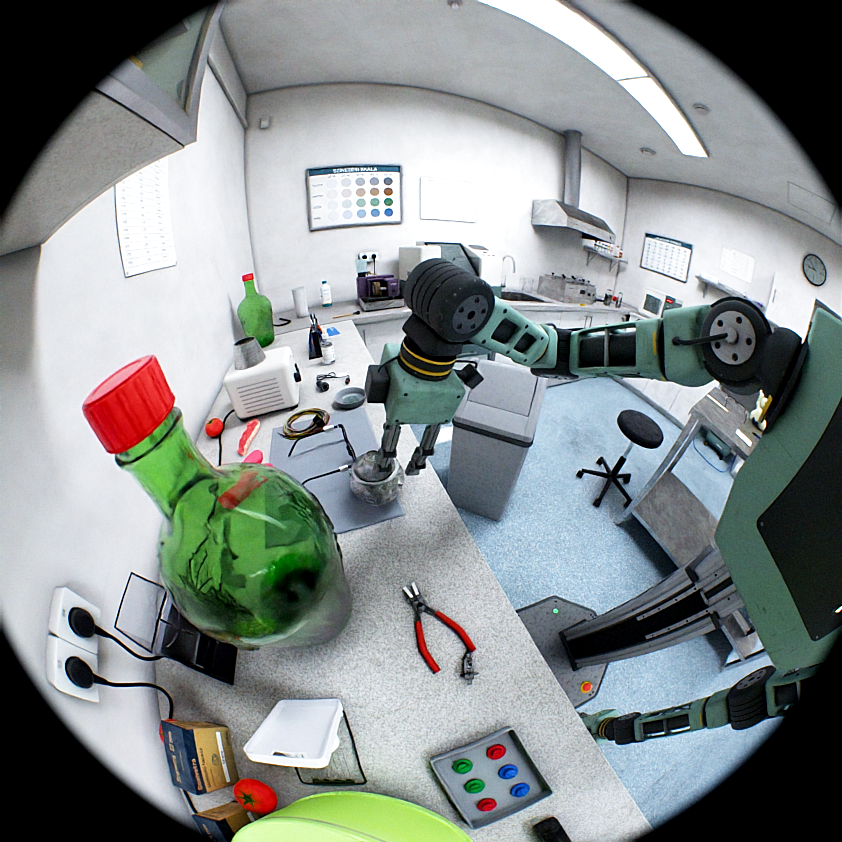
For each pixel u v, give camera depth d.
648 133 0.687
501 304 0.251
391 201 1.517
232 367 0.618
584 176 1.695
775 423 0.093
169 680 0.137
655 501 1.166
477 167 1.497
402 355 0.279
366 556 0.383
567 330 0.402
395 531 0.422
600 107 0.670
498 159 1.475
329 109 0.879
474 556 0.383
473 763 0.126
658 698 0.410
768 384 0.094
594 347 0.347
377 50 0.431
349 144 1.131
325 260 1.644
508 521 1.397
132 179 0.163
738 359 0.126
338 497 0.472
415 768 0.124
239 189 0.959
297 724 0.141
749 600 0.076
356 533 0.416
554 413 2.219
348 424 0.647
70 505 0.128
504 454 1.098
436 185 1.523
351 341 1.119
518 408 1.018
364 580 0.350
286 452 0.565
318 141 1.040
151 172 0.216
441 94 0.972
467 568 0.367
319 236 1.516
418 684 0.227
